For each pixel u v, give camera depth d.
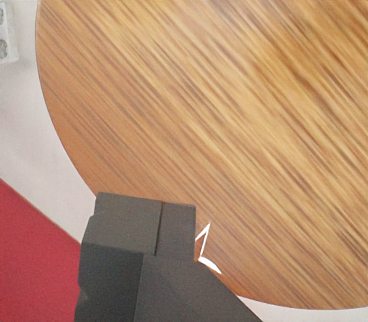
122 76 0.123
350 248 0.119
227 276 0.138
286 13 0.102
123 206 0.087
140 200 0.090
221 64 0.112
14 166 0.362
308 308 0.132
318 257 0.124
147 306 0.076
